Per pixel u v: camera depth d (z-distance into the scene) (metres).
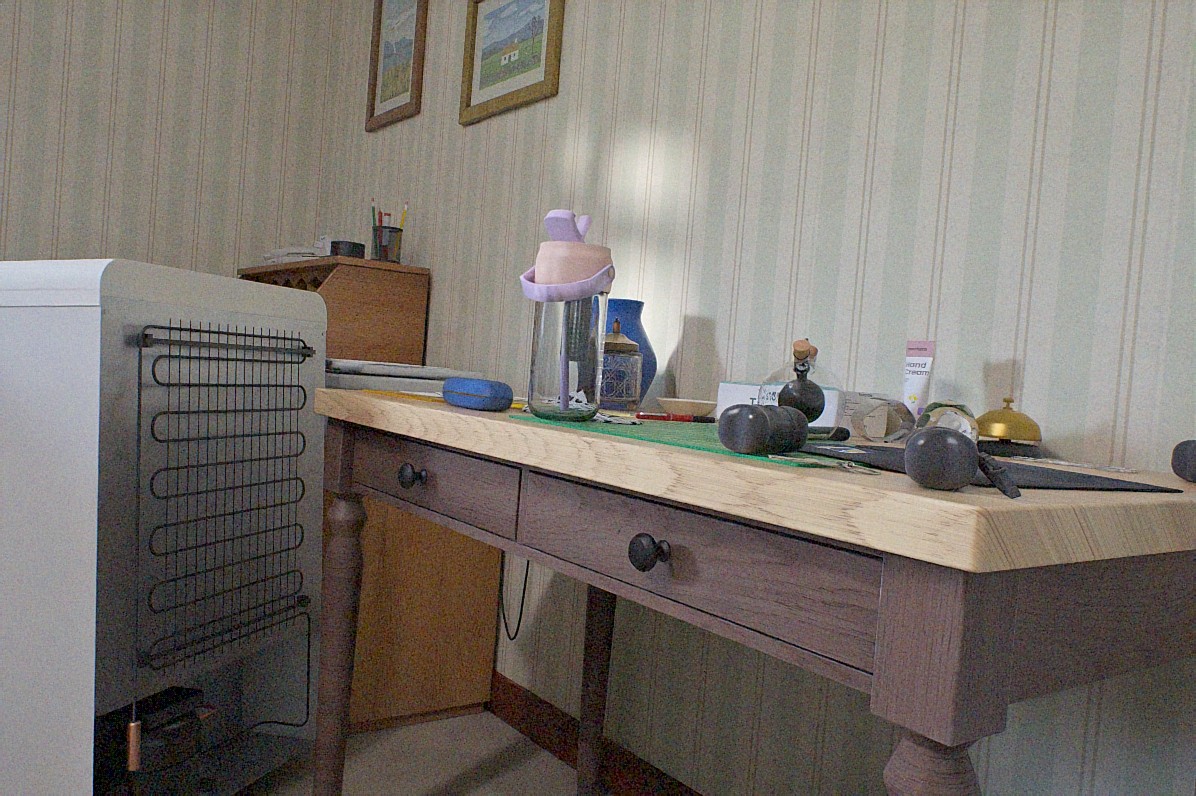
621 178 1.925
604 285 1.042
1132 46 1.126
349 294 2.445
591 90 2.027
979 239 1.275
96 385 1.311
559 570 0.992
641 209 1.868
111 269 1.326
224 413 1.559
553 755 1.993
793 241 1.542
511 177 2.279
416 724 2.105
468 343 2.411
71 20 2.861
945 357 1.307
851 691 1.406
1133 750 1.086
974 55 1.294
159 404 1.419
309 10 3.275
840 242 1.465
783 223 1.562
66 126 2.872
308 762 1.869
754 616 0.763
